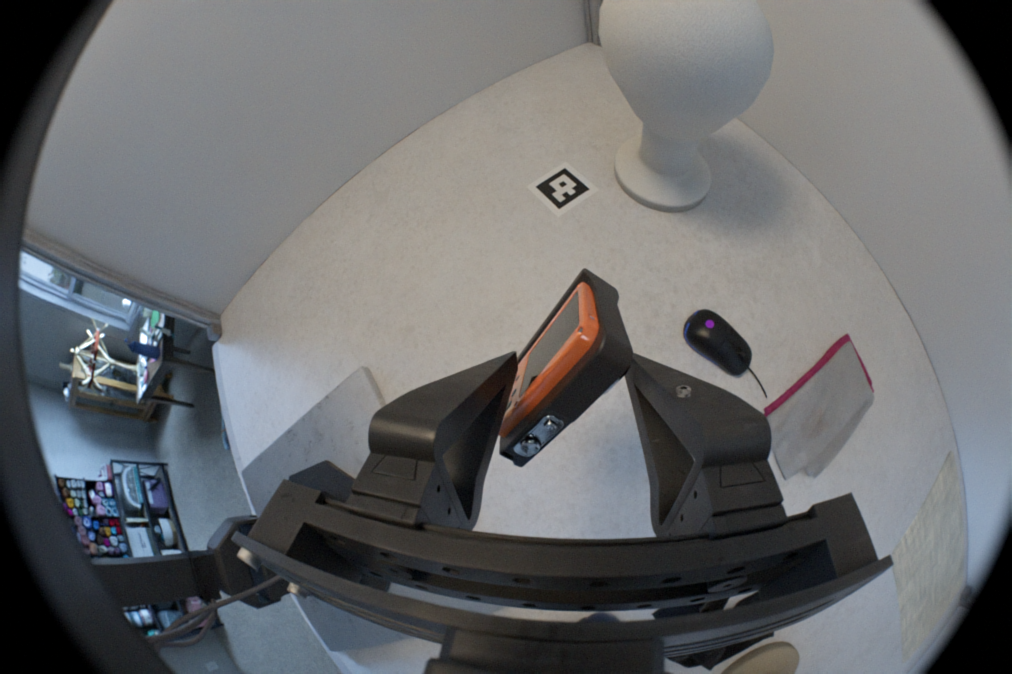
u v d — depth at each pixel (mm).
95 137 124
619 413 335
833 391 256
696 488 64
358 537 58
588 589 53
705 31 137
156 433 1877
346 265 477
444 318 411
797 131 298
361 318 443
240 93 276
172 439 1762
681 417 76
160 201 293
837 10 96
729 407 70
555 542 58
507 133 472
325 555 65
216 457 1550
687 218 370
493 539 61
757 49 135
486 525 335
